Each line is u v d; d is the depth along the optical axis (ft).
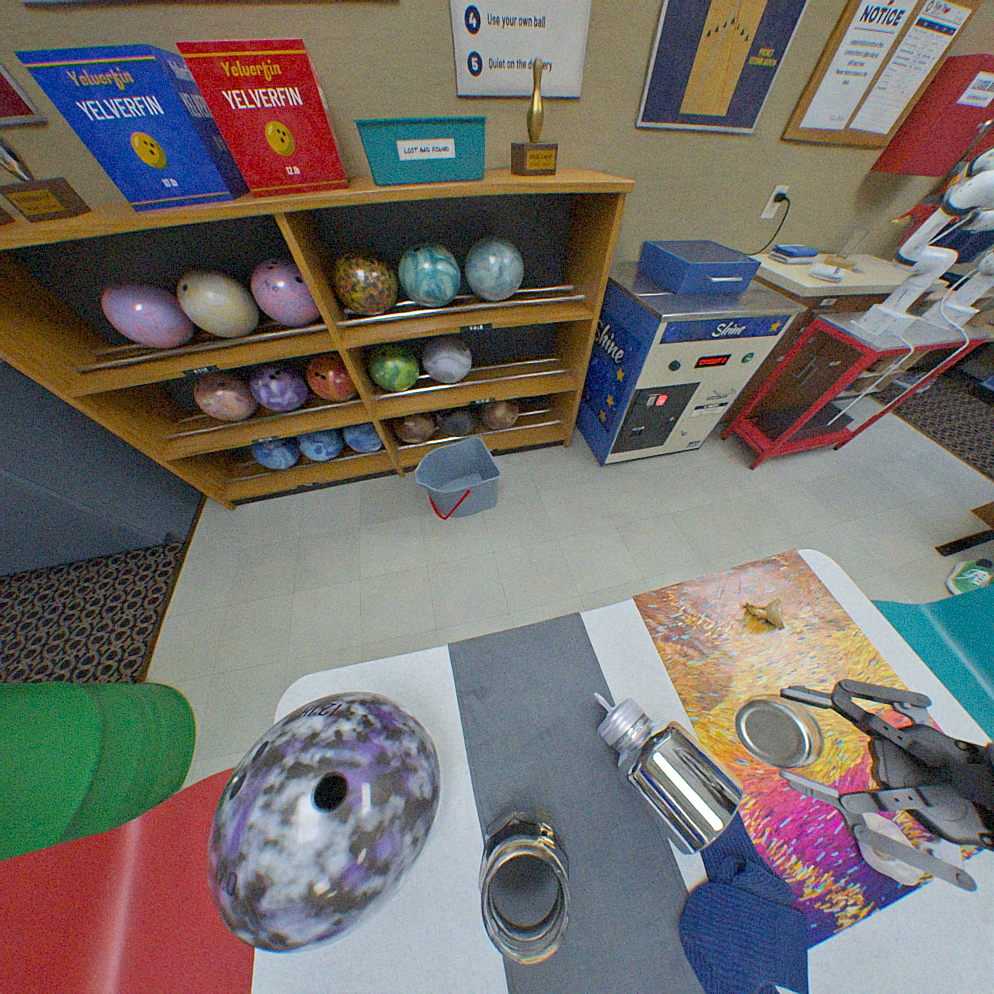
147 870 1.670
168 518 4.474
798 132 3.184
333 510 5.033
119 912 1.545
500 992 0.933
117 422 3.331
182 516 4.739
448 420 4.963
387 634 3.906
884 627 1.661
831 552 4.550
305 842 0.671
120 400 3.408
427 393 4.502
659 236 3.955
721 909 1.025
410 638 3.882
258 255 3.112
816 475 5.496
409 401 4.395
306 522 4.895
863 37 2.610
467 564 4.489
